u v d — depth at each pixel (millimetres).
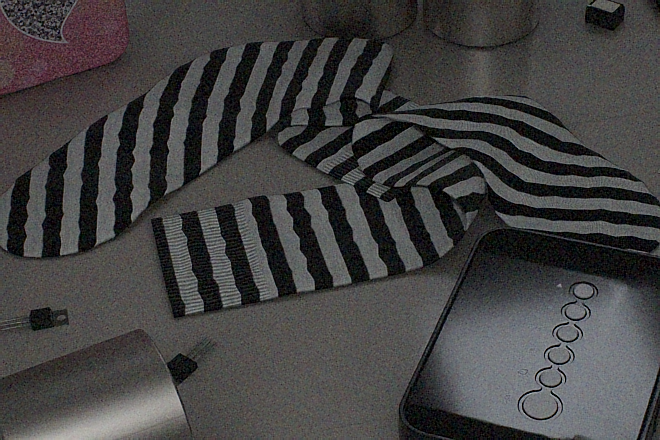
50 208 742
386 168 747
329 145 768
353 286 696
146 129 784
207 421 639
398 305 685
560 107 787
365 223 723
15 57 804
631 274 663
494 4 812
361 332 674
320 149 766
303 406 643
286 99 784
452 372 625
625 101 789
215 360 665
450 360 630
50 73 819
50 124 796
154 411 573
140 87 816
